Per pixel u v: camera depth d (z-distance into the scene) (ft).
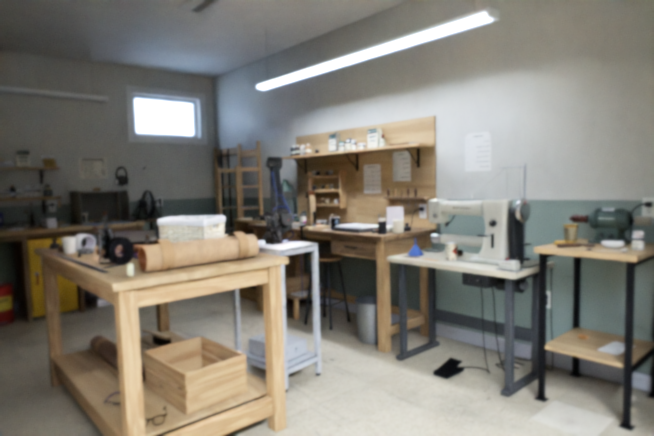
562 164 9.952
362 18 13.896
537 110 10.263
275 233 8.355
